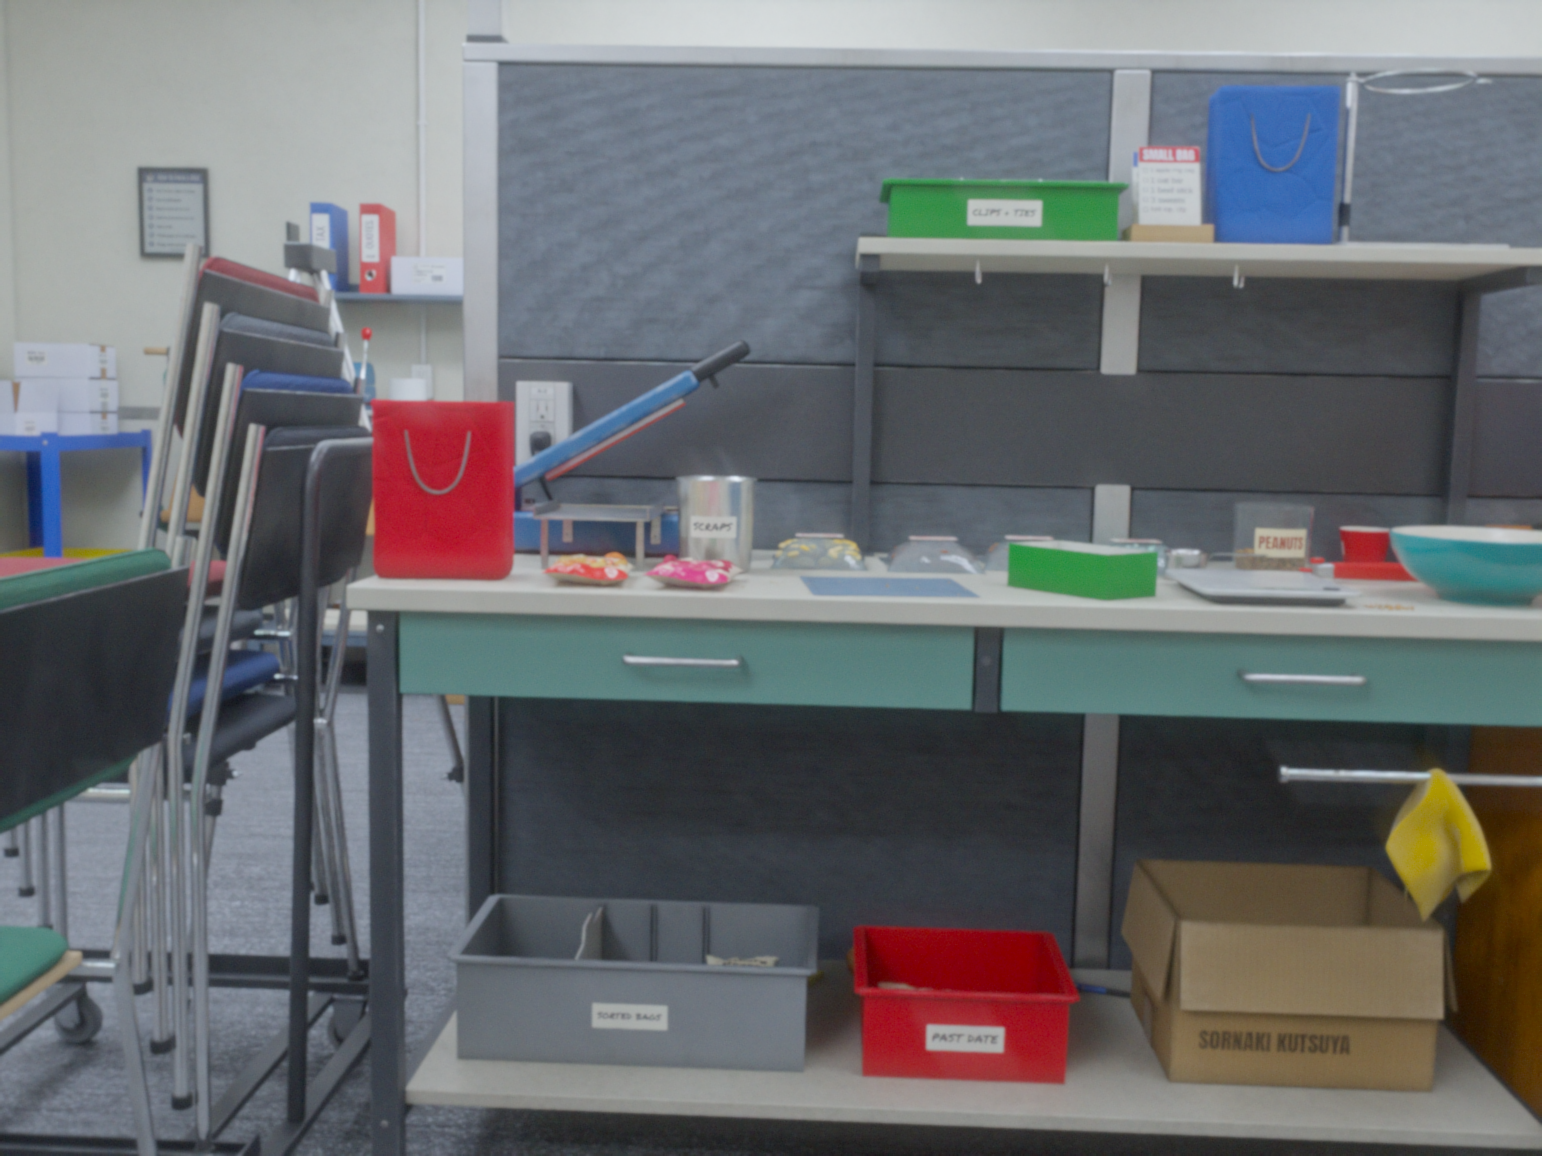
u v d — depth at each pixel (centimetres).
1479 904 211.5
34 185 549.3
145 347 518.5
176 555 146.1
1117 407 213.1
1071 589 169.9
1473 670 164.2
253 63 541.1
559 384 212.6
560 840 224.1
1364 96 207.2
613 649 168.0
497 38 213.0
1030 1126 174.6
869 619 163.7
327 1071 196.8
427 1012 242.8
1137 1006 202.6
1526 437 211.2
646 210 213.1
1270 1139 206.0
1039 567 173.6
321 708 288.8
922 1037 182.3
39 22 542.6
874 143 210.7
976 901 222.4
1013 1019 181.5
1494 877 207.0
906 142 210.5
